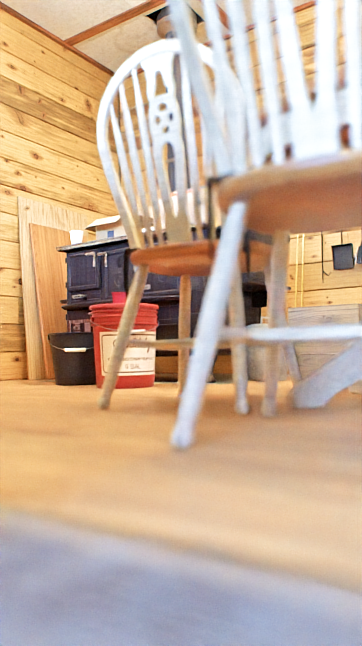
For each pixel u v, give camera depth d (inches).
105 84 172.92
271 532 18.08
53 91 154.29
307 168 33.02
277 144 35.61
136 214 62.80
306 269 140.65
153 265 64.34
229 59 155.60
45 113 151.39
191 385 34.99
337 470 27.17
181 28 36.97
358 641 10.77
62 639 11.07
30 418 52.44
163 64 57.42
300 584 13.45
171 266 65.35
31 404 67.57
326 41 33.11
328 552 16.17
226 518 19.70
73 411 58.17
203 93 37.49
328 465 28.40
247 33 152.59
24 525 18.58
